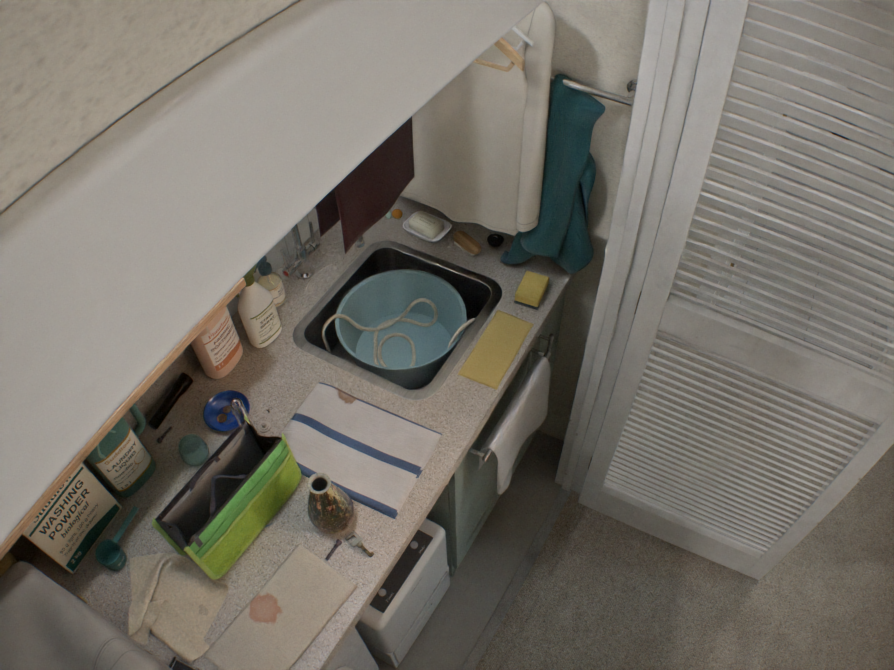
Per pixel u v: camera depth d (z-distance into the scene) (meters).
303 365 1.571
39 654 0.920
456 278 1.771
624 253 1.450
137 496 1.345
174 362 1.514
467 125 1.450
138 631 1.147
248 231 0.202
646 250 1.427
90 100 0.147
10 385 0.138
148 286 0.171
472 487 1.807
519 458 2.253
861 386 1.300
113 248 0.155
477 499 1.931
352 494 1.348
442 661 1.942
